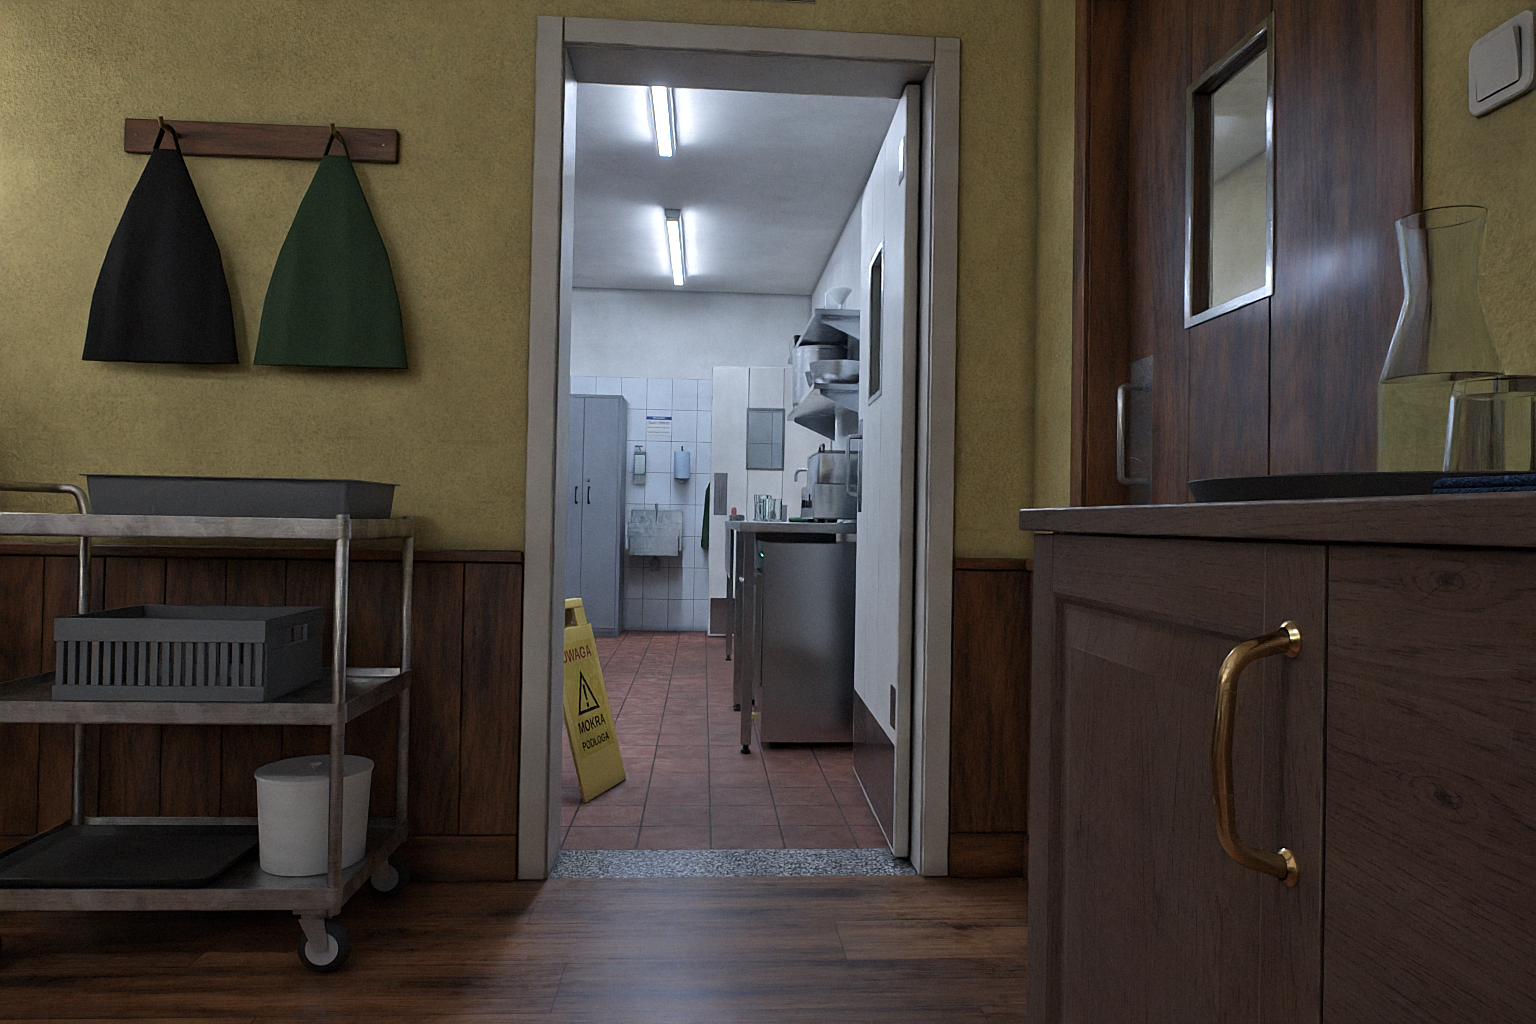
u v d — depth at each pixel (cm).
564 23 238.7
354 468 234.7
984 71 247.4
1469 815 41.3
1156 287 198.3
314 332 226.8
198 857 202.3
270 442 233.4
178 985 178.8
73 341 230.4
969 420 245.7
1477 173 105.4
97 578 228.3
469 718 234.0
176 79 233.0
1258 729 58.5
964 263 246.3
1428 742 43.8
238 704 181.6
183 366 232.2
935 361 243.9
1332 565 50.8
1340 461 139.7
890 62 245.5
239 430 232.9
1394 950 45.6
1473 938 41.0
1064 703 90.0
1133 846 73.6
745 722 366.2
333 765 182.9
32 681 205.9
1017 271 247.2
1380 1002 46.5
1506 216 101.4
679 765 347.5
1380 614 47.1
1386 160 117.8
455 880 232.6
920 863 242.9
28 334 229.7
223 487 189.2
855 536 532.5
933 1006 176.8
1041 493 240.8
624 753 363.7
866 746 306.3
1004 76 247.8
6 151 229.9
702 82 258.0
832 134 453.4
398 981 182.3
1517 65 99.0
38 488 213.0
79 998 173.0
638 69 251.2
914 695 252.3
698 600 767.9
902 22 246.1
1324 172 144.5
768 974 188.2
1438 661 43.3
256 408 233.2
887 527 272.9
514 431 237.6
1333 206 142.3
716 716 435.6
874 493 300.1
